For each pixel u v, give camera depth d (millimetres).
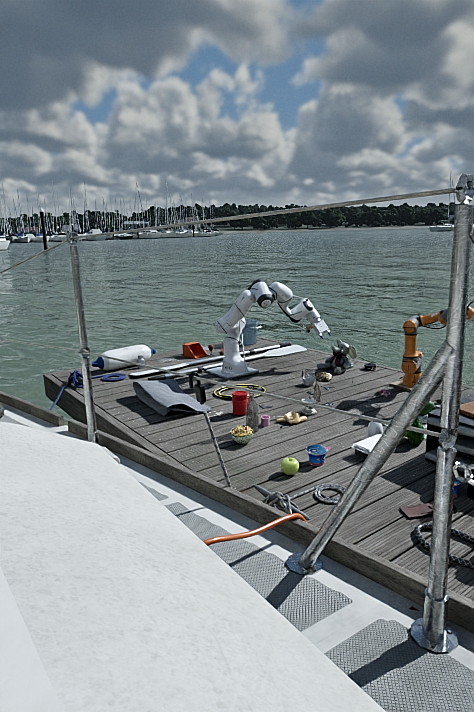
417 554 1552
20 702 148
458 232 574
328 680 217
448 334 604
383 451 704
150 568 251
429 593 687
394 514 1773
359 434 2468
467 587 1406
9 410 1874
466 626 721
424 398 645
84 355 1365
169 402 2741
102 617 199
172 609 221
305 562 866
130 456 1394
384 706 595
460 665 656
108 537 267
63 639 180
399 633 715
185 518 1060
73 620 192
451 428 624
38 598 198
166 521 328
